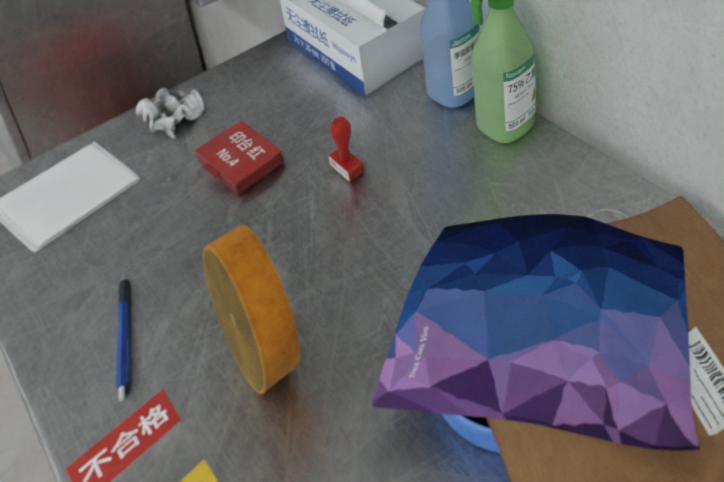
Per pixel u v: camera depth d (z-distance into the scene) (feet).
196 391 1.992
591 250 2.225
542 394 1.813
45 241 2.450
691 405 1.878
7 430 4.759
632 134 2.765
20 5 5.133
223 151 2.752
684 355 1.993
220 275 1.901
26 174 2.753
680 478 1.735
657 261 2.277
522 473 1.679
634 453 1.751
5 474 4.532
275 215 2.539
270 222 2.511
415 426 1.892
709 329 2.087
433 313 2.042
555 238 2.252
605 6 2.641
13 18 5.121
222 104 3.095
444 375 1.882
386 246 2.408
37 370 2.066
